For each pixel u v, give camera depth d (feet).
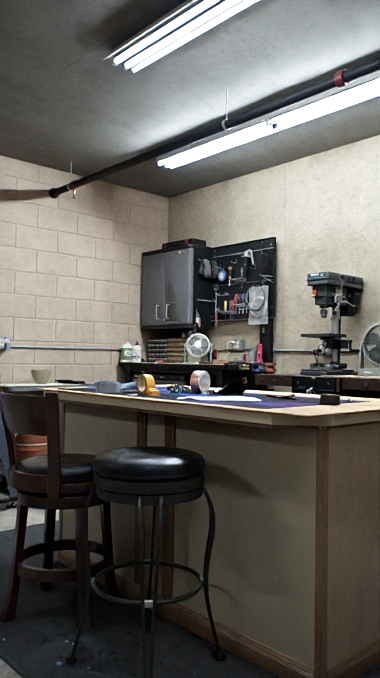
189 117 13.714
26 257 16.993
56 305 17.626
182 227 20.039
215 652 7.058
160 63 11.223
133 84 12.102
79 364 18.151
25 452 15.330
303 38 10.276
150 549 8.455
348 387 12.706
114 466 6.497
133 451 7.113
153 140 15.197
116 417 9.177
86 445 9.790
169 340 18.969
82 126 14.347
